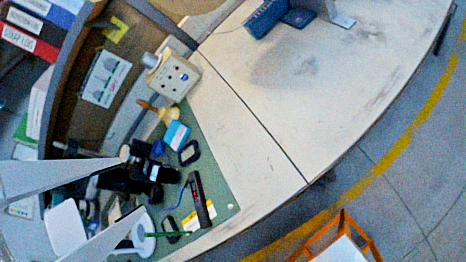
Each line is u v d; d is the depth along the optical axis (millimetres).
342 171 981
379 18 267
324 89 327
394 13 239
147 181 602
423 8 178
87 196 1075
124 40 599
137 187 603
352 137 270
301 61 378
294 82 375
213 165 443
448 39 512
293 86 374
